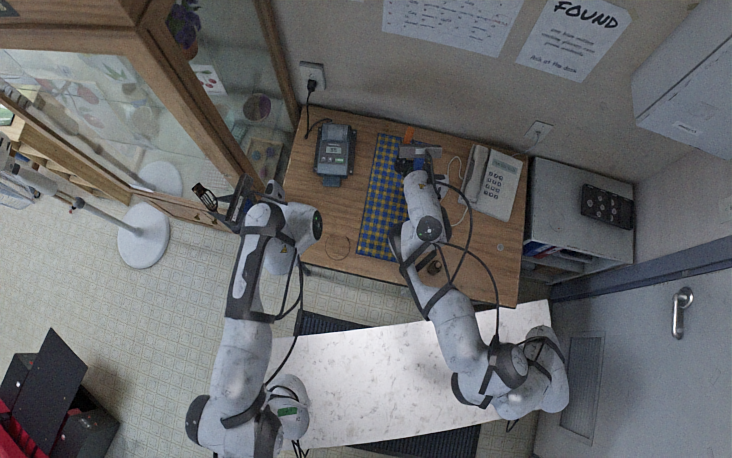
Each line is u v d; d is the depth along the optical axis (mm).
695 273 969
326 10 963
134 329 1934
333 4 937
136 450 1767
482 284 1262
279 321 1959
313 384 1365
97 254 2037
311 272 2023
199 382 1872
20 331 1907
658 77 742
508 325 1416
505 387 812
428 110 1312
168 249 2049
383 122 1409
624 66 848
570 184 1353
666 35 709
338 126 1328
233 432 676
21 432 1481
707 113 692
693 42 620
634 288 1291
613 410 1234
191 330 1940
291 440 1299
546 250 1491
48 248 2043
